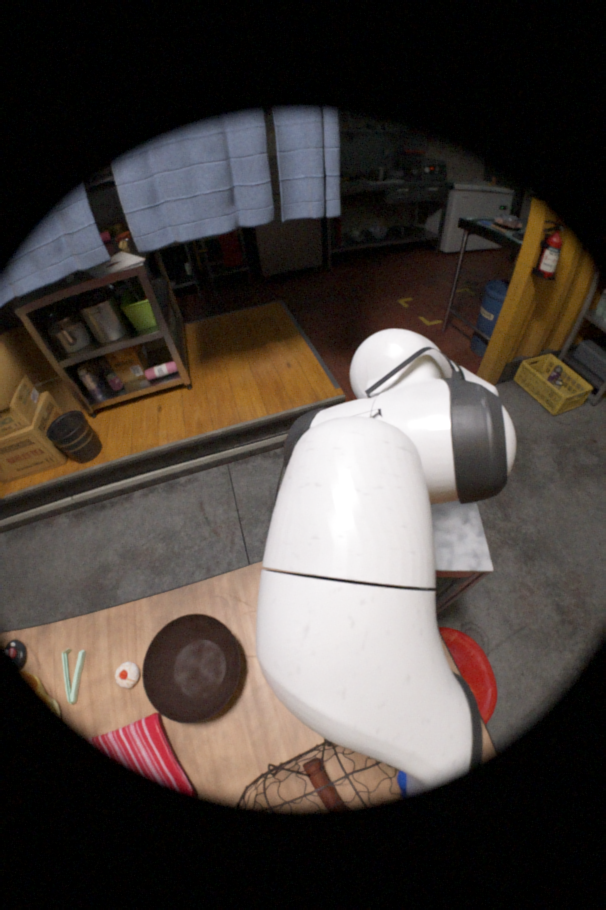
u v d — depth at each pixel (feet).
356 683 0.438
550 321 5.833
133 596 4.453
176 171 2.861
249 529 5.027
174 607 1.972
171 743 1.478
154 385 5.777
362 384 1.070
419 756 0.436
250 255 11.676
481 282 10.284
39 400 4.840
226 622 1.896
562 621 3.702
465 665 2.401
